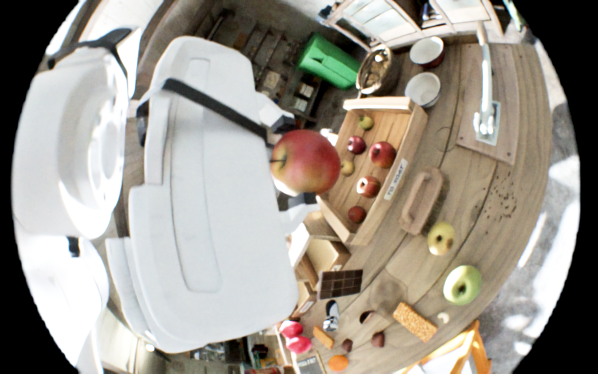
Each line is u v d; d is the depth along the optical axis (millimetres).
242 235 68
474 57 136
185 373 1755
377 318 303
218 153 73
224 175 71
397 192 383
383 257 367
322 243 602
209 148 70
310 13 1693
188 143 65
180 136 63
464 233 195
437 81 252
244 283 60
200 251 56
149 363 983
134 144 1433
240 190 75
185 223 55
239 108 90
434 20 567
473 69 152
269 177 90
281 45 2624
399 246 335
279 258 76
